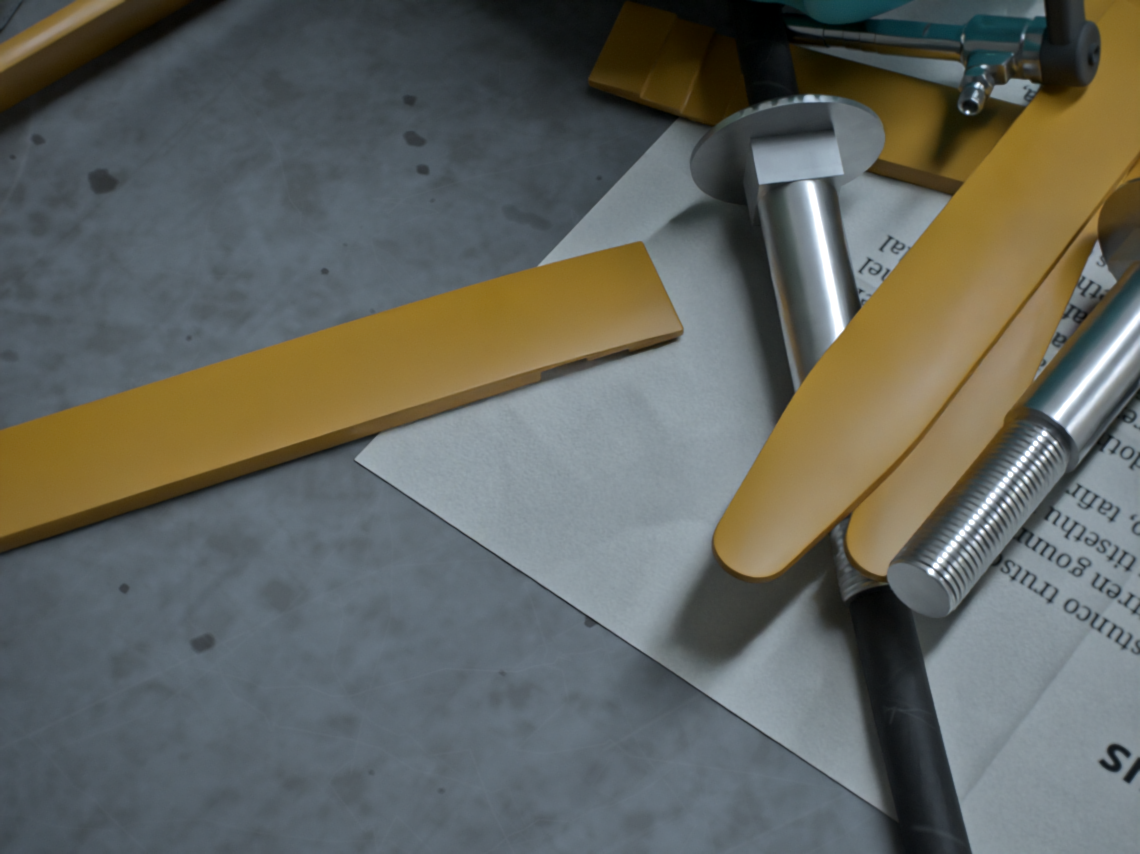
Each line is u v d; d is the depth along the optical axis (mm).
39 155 341
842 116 316
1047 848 285
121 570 307
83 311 328
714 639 300
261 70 348
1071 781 289
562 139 341
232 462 310
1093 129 326
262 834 289
